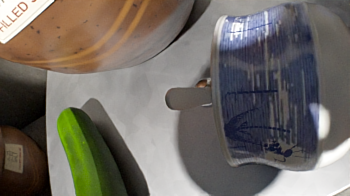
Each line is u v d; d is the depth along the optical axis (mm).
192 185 197
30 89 735
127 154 231
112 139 244
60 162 263
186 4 197
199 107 220
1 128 566
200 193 192
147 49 210
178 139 217
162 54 257
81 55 164
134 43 181
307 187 160
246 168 185
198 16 257
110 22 145
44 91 770
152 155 221
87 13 127
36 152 626
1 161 479
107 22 144
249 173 183
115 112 254
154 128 230
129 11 147
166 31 203
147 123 234
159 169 213
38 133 776
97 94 274
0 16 103
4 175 494
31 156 591
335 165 157
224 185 187
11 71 627
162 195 203
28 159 573
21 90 722
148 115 237
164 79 245
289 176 169
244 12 237
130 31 165
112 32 155
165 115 230
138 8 151
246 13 235
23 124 918
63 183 250
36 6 106
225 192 185
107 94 267
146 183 213
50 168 266
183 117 222
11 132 575
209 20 249
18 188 525
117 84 267
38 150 645
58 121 228
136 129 237
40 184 613
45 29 122
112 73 276
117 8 138
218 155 198
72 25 130
